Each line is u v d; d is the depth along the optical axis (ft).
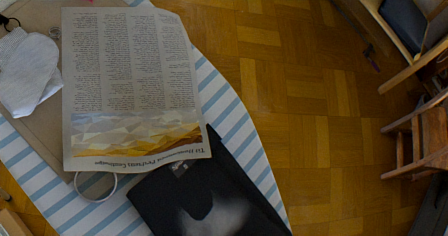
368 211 3.559
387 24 4.040
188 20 5.398
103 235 1.519
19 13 2.111
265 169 1.592
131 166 1.662
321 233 3.586
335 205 3.746
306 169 4.103
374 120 4.269
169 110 1.795
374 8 4.196
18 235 2.941
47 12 2.106
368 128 4.225
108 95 1.851
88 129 1.771
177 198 1.500
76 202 1.606
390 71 4.643
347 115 4.396
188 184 1.525
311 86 4.711
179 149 1.616
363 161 3.980
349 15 5.277
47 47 1.978
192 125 1.715
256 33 5.225
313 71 4.828
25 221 4.148
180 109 1.794
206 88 1.840
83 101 1.843
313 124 4.415
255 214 1.427
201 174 1.545
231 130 1.716
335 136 4.267
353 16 5.261
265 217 1.417
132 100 1.830
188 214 1.458
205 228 1.417
